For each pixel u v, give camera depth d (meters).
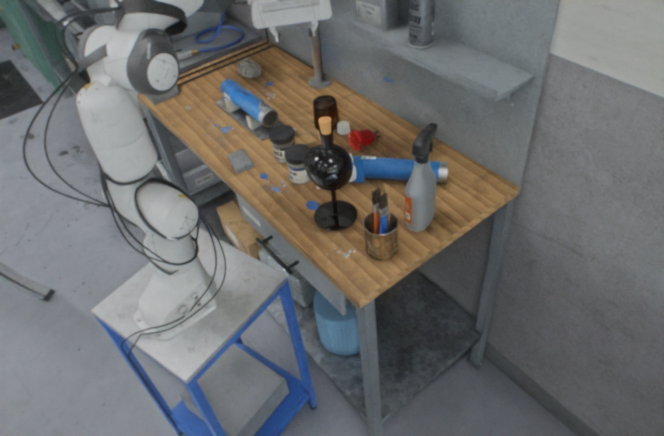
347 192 1.493
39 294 2.413
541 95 1.271
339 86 1.896
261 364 1.862
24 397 2.110
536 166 1.396
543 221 1.476
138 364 1.626
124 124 1.022
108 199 1.112
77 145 3.322
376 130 1.693
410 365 1.855
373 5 1.417
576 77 1.174
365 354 1.412
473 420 1.927
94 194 2.972
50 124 3.513
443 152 1.592
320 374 2.097
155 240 1.191
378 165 1.482
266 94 1.889
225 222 2.257
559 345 1.695
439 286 2.113
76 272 2.565
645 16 0.997
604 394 1.640
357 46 1.732
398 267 1.289
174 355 1.312
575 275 1.482
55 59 3.655
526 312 1.746
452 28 1.371
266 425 1.809
